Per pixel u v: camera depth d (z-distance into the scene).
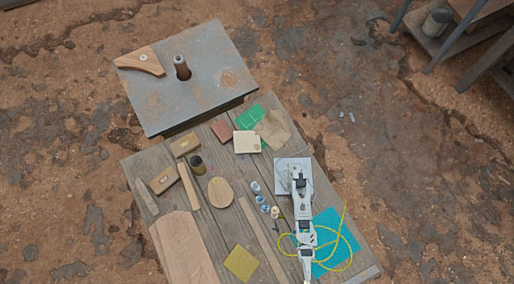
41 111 2.557
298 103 2.587
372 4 2.897
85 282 2.166
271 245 1.405
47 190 2.360
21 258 2.216
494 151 2.462
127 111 2.560
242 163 1.522
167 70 1.636
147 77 1.622
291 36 2.791
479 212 2.317
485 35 2.620
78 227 2.277
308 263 1.097
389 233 2.267
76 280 2.170
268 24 2.830
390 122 2.535
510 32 2.066
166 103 1.577
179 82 1.614
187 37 1.699
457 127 2.523
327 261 1.382
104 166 2.416
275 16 2.857
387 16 2.856
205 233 1.421
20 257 2.218
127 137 2.490
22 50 2.730
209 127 1.581
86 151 2.453
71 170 2.406
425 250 2.234
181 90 1.600
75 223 2.286
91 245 2.239
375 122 2.535
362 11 2.873
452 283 2.170
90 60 2.705
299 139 1.562
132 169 1.513
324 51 2.743
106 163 2.424
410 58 2.720
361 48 2.752
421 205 2.330
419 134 2.504
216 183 1.470
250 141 1.530
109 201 2.334
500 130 2.503
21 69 2.673
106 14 2.853
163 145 1.551
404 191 2.362
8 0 2.784
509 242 2.256
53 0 2.870
